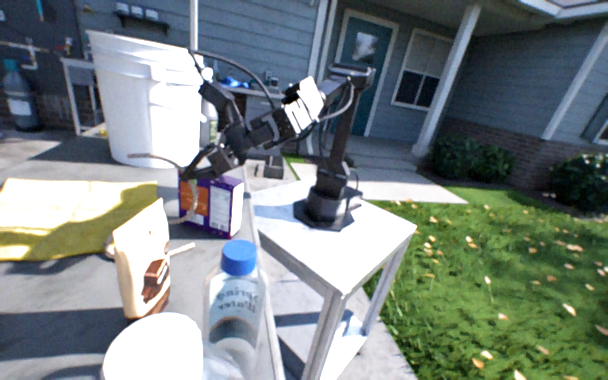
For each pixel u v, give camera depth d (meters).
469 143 3.937
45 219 0.490
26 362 0.281
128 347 0.092
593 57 3.616
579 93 3.879
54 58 2.781
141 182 0.703
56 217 0.501
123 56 0.655
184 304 0.381
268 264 1.579
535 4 3.556
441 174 4.240
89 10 2.647
